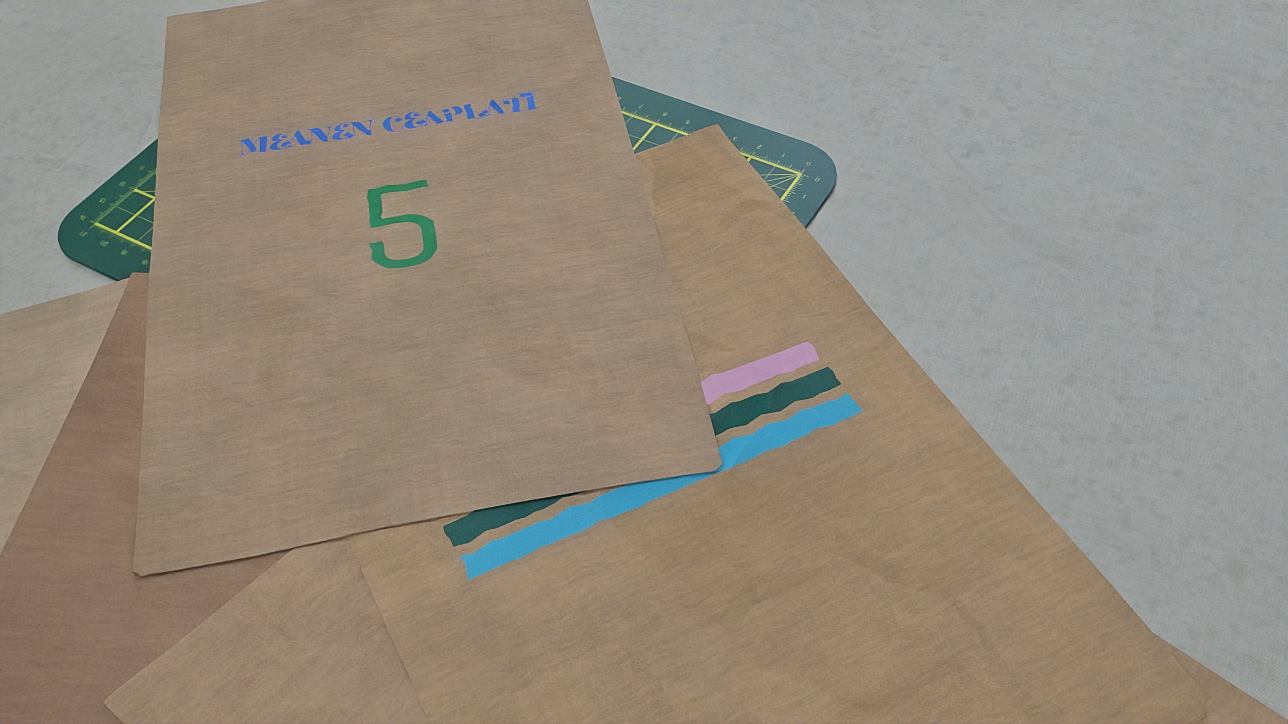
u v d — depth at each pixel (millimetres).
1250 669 466
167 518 521
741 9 721
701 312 576
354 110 674
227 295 592
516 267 597
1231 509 507
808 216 614
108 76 706
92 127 680
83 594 503
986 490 515
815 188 625
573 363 557
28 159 666
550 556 501
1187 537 500
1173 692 458
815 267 592
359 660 478
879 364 558
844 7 718
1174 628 477
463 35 709
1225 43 685
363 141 658
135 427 552
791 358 560
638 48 703
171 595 501
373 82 687
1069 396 545
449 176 639
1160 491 514
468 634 481
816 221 615
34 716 472
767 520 510
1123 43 688
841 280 588
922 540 502
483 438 534
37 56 720
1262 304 572
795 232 606
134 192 644
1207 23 696
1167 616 480
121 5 747
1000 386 550
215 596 500
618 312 575
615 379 551
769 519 511
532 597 490
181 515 522
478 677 470
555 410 542
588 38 705
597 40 704
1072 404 542
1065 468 523
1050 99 663
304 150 656
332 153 654
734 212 616
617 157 641
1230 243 595
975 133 649
